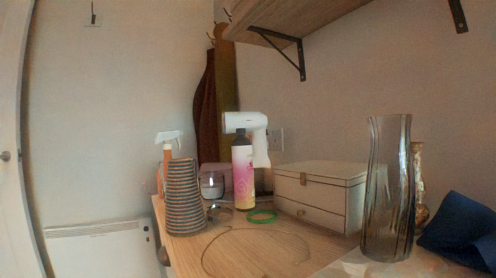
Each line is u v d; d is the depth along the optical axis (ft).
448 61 0.975
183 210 1.248
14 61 2.078
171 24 3.934
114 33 3.390
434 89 1.084
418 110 1.198
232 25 1.842
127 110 3.559
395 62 1.304
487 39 0.732
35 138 2.730
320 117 2.012
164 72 3.892
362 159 1.626
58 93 2.933
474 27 0.784
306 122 2.188
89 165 3.215
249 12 1.593
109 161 3.393
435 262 0.667
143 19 3.650
